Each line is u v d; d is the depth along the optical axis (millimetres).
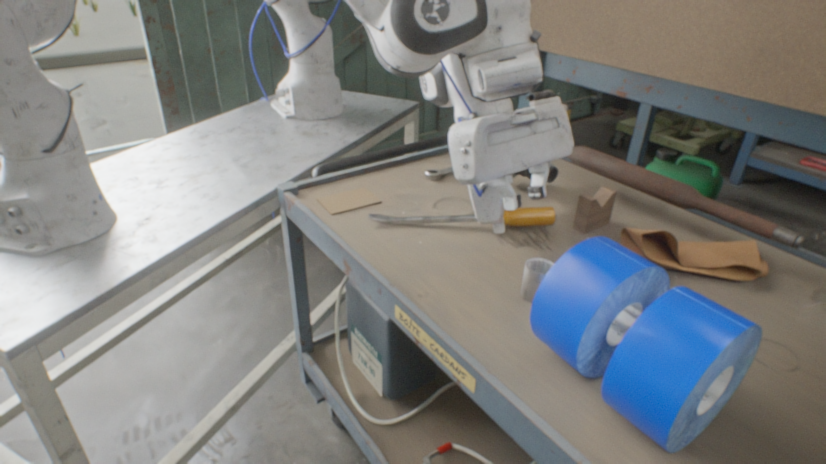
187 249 813
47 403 655
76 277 720
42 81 697
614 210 919
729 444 495
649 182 867
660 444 458
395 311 686
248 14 1879
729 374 473
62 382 1095
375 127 1291
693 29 879
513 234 841
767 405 537
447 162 1102
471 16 567
